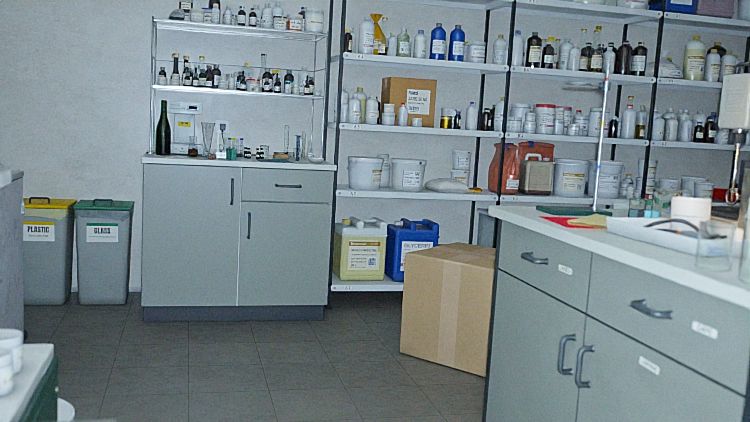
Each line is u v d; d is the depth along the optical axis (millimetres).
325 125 4724
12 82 4285
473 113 4583
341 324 4160
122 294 4290
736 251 1694
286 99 4682
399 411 2971
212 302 3995
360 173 4469
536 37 4605
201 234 3930
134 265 4597
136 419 2750
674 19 5019
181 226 3899
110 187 4498
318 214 4070
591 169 4916
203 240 3937
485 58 4923
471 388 3275
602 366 1838
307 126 4739
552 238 2104
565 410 2009
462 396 3173
